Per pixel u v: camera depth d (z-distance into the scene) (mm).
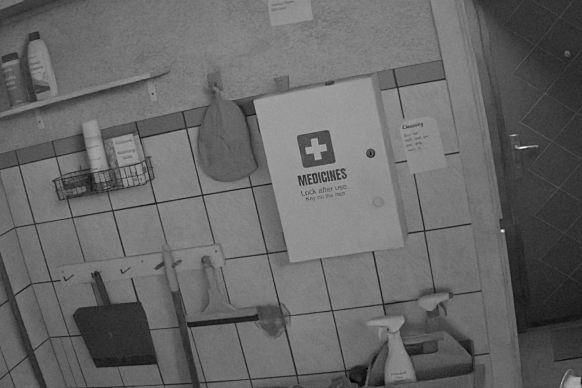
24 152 2340
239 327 2313
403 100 2017
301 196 2012
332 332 2243
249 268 2252
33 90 2275
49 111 2279
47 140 2307
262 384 2348
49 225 2386
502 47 3756
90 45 2189
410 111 2020
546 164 3852
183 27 2108
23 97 2207
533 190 3906
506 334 2101
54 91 2193
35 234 2409
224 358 2355
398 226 1971
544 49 3702
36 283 2462
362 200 1976
